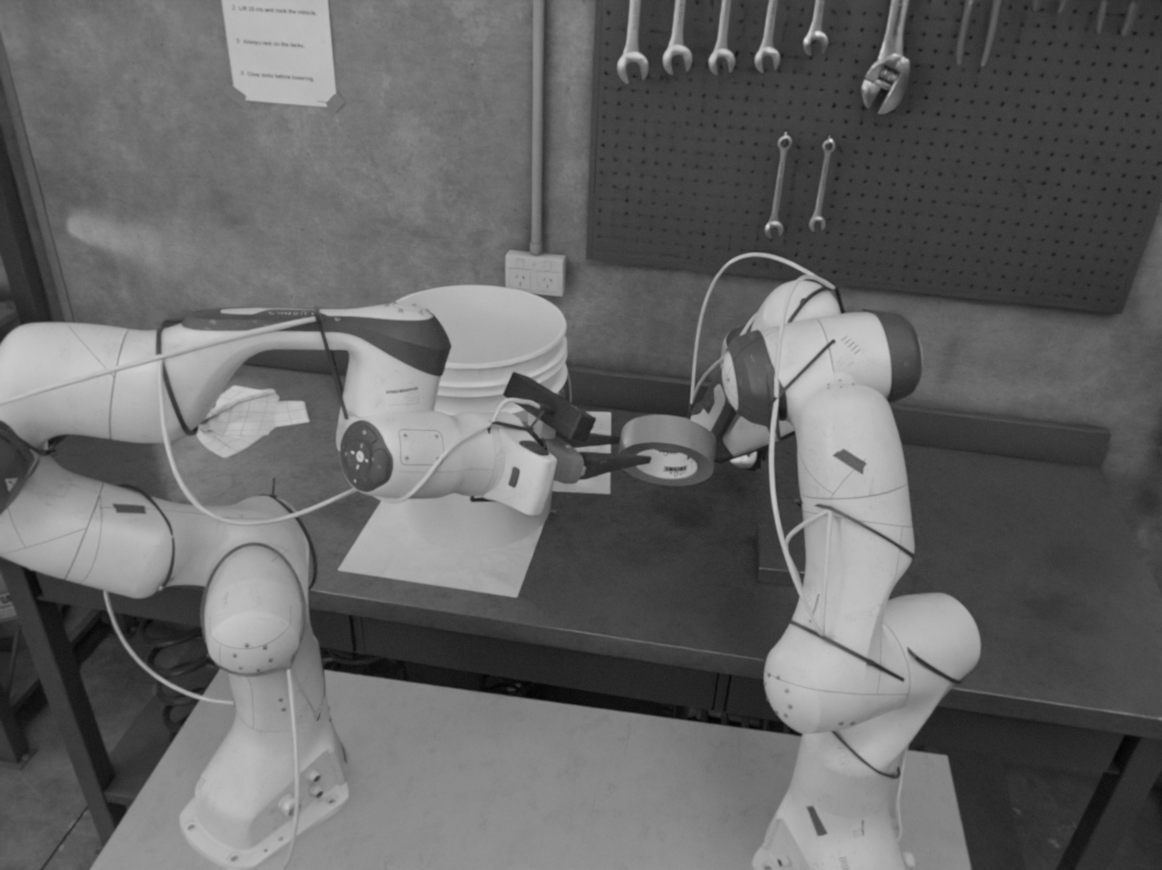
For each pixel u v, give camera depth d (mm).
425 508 1569
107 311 2163
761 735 1362
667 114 1699
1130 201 1630
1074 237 1678
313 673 1160
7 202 2012
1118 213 1644
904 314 1828
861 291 1820
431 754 1314
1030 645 1441
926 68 1584
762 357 1024
